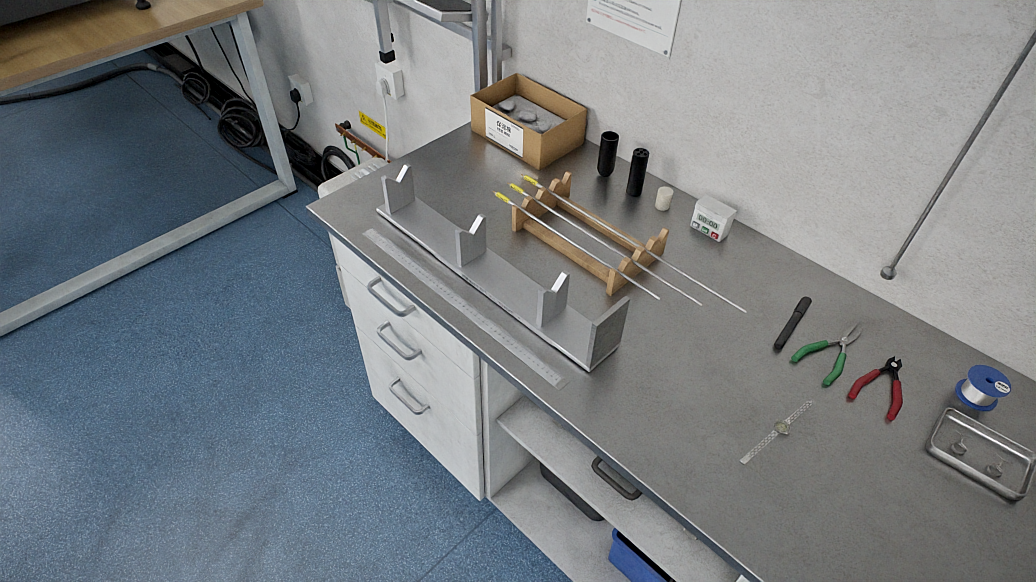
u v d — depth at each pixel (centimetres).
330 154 253.2
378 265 120.9
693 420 99.2
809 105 108.7
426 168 141.5
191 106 303.8
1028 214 93.9
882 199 108.1
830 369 106.4
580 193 136.6
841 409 101.1
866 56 98.4
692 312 114.3
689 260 123.3
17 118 294.2
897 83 97.3
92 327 212.2
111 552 162.9
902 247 106.5
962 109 93.0
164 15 194.1
